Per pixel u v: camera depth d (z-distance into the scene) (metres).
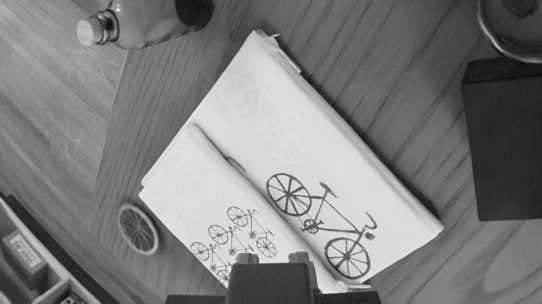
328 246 0.330
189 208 0.375
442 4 0.235
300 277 0.171
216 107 0.323
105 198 0.457
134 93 0.375
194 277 0.436
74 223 2.007
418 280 0.314
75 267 2.139
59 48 1.573
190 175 0.358
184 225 0.383
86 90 1.581
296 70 0.289
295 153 0.308
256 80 0.299
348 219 0.312
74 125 1.701
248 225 0.352
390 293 0.331
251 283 0.168
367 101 0.281
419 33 0.248
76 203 1.923
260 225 0.346
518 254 0.268
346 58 0.276
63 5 1.475
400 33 0.253
